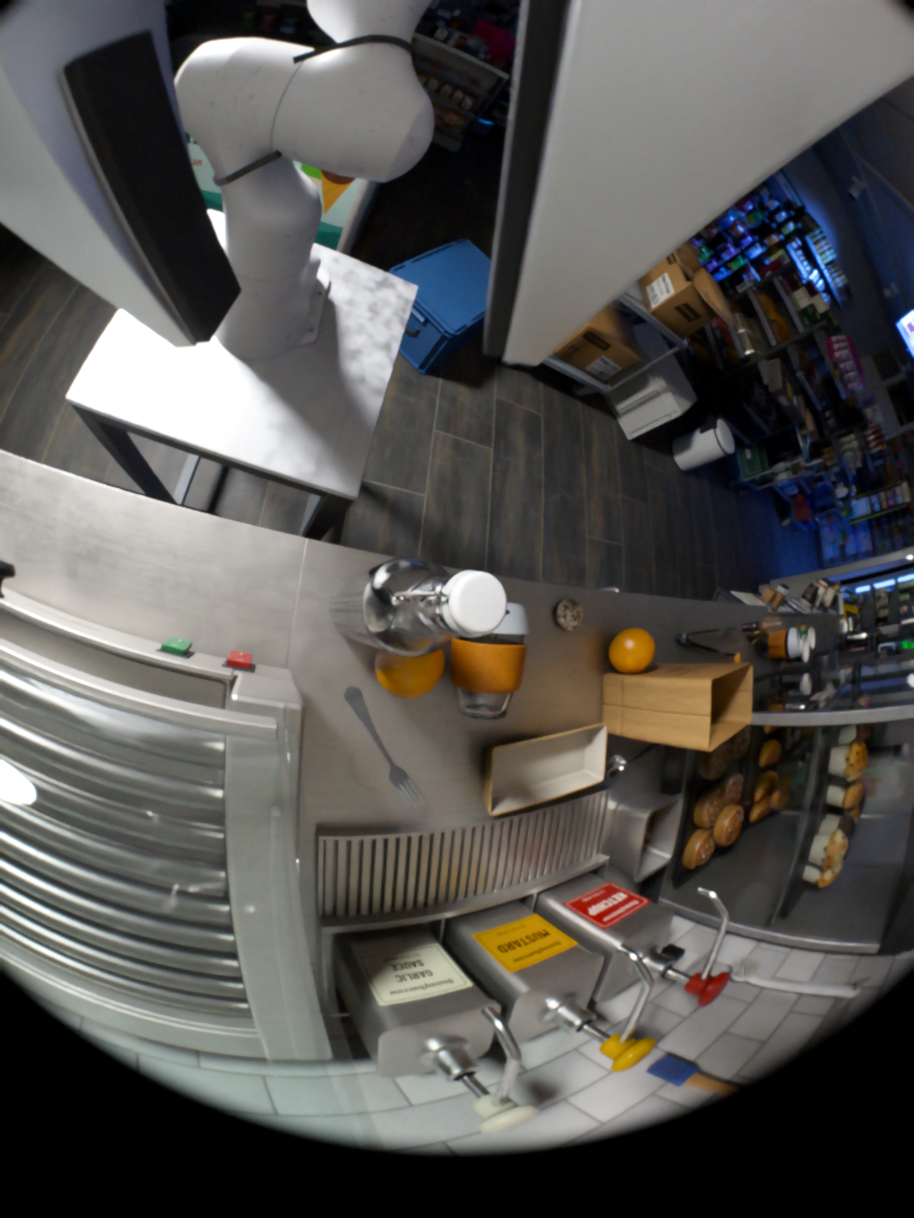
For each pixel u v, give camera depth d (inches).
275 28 48.52
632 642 20.20
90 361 14.05
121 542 11.91
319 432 19.64
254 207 10.90
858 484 170.27
